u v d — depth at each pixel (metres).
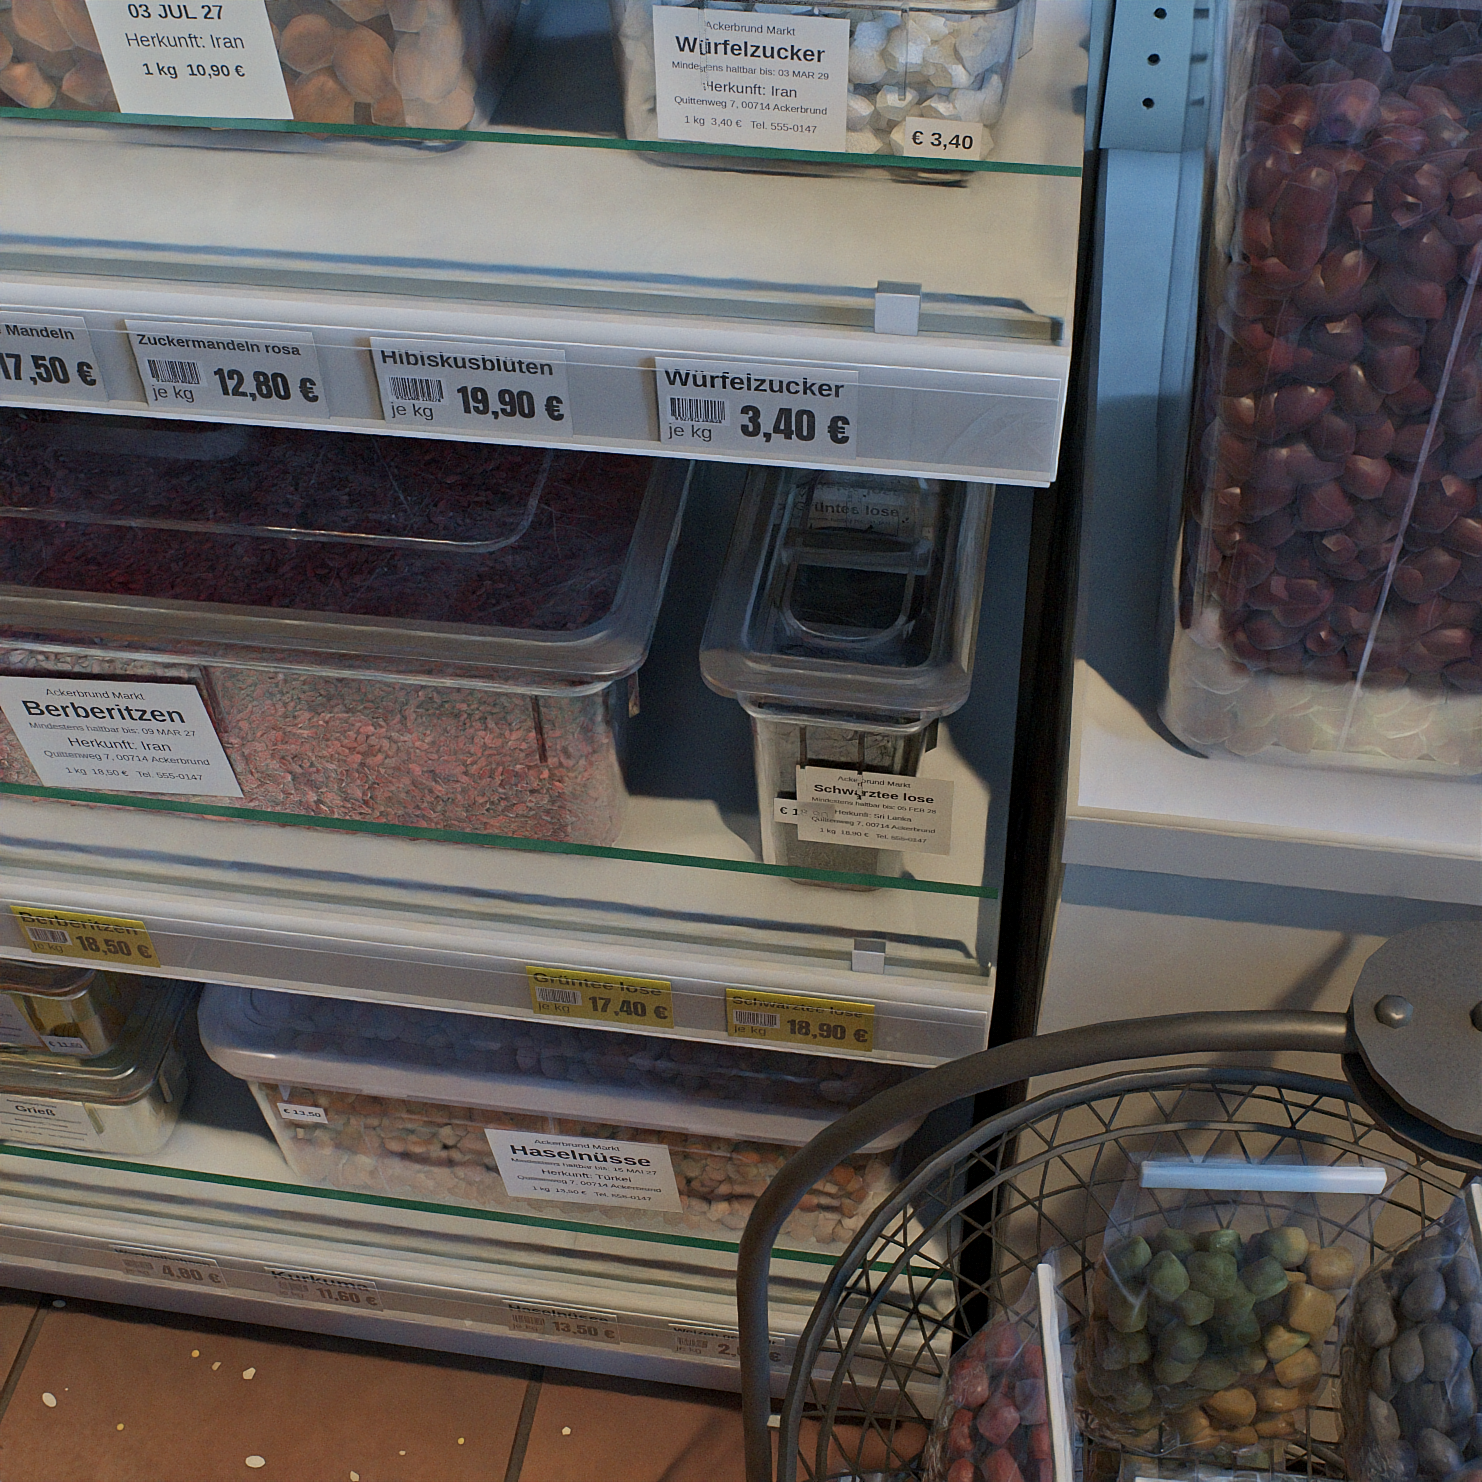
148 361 0.652
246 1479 1.179
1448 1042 0.423
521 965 0.861
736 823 0.908
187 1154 1.149
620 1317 1.079
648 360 0.622
